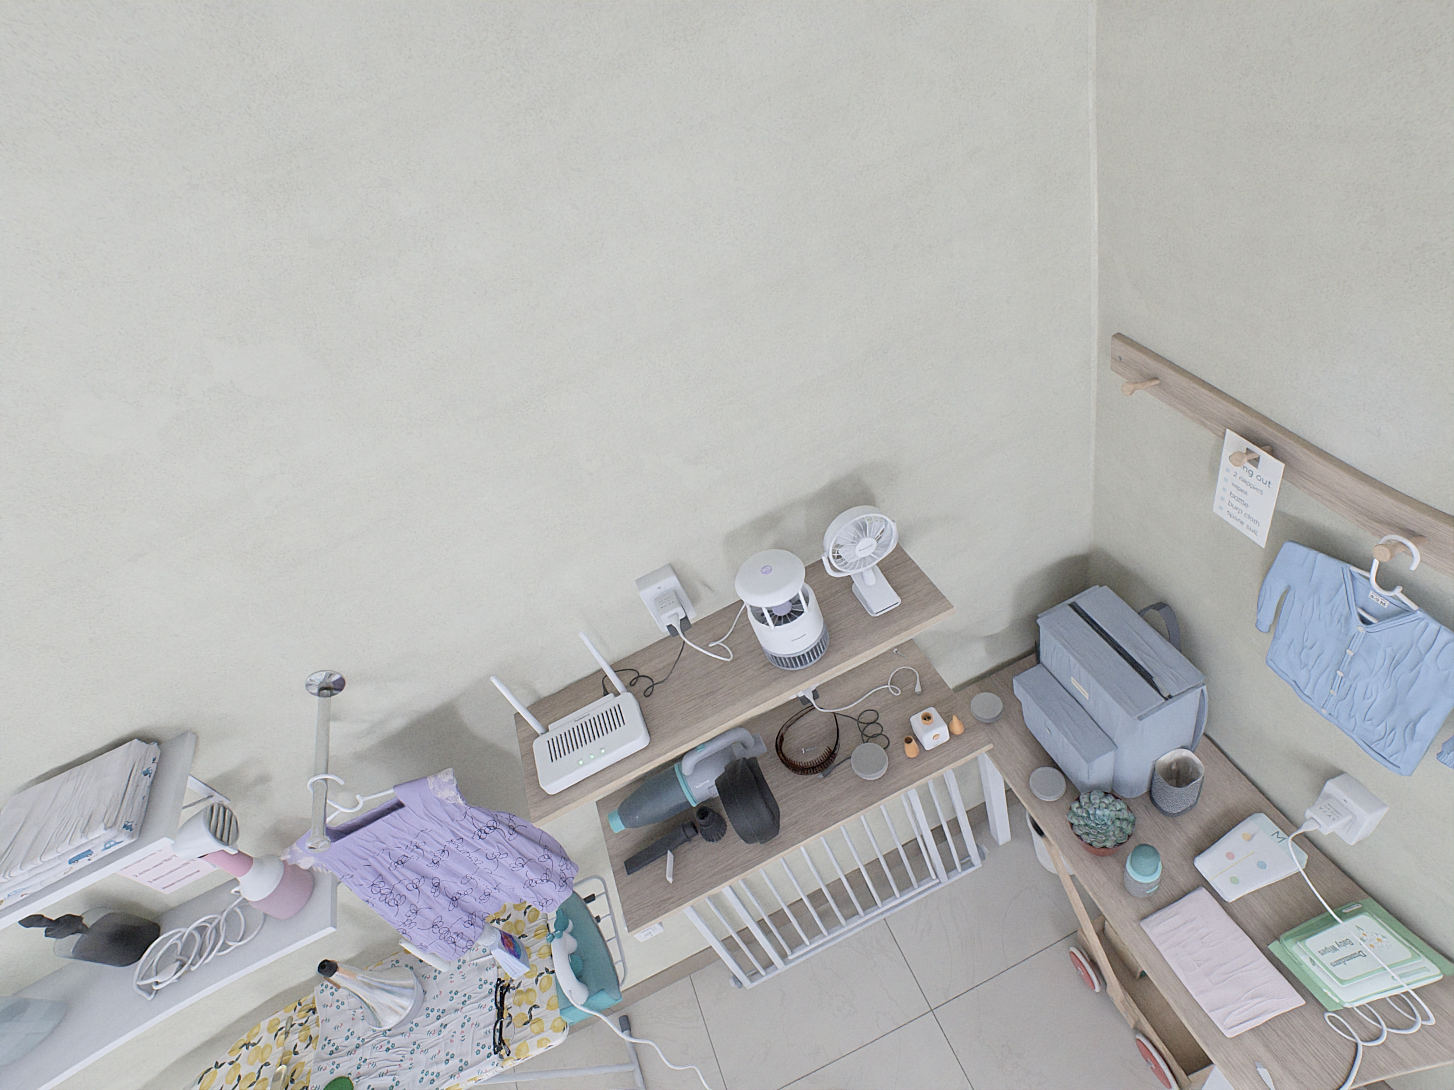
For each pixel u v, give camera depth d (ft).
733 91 3.034
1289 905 4.478
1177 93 3.110
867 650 4.208
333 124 2.649
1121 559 5.353
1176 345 3.851
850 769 5.053
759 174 3.264
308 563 3.628
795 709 5.491
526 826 4.407
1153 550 4.928
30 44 2.368
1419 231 2.566
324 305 2.994
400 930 4.395
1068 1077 6.166
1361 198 2.660
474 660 4.326
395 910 4.187
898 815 7.190
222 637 3.701
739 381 3.826
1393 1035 4.066
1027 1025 6.506
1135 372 4.177
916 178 3.511
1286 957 4.268
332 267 2.924
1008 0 3.162
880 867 7.663
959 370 4.264
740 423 3.976
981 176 3.613
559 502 3.891
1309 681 3.793
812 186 3.372
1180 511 4.470
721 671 4.413
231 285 2.835
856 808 4.862
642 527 4.164
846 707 5.188
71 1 2.341
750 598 3.881
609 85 2.876
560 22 2.699
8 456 2.929
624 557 4.247
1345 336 2.928
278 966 5.406
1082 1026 6.375
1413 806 3.808
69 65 2.396
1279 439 3.420
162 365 2.911
